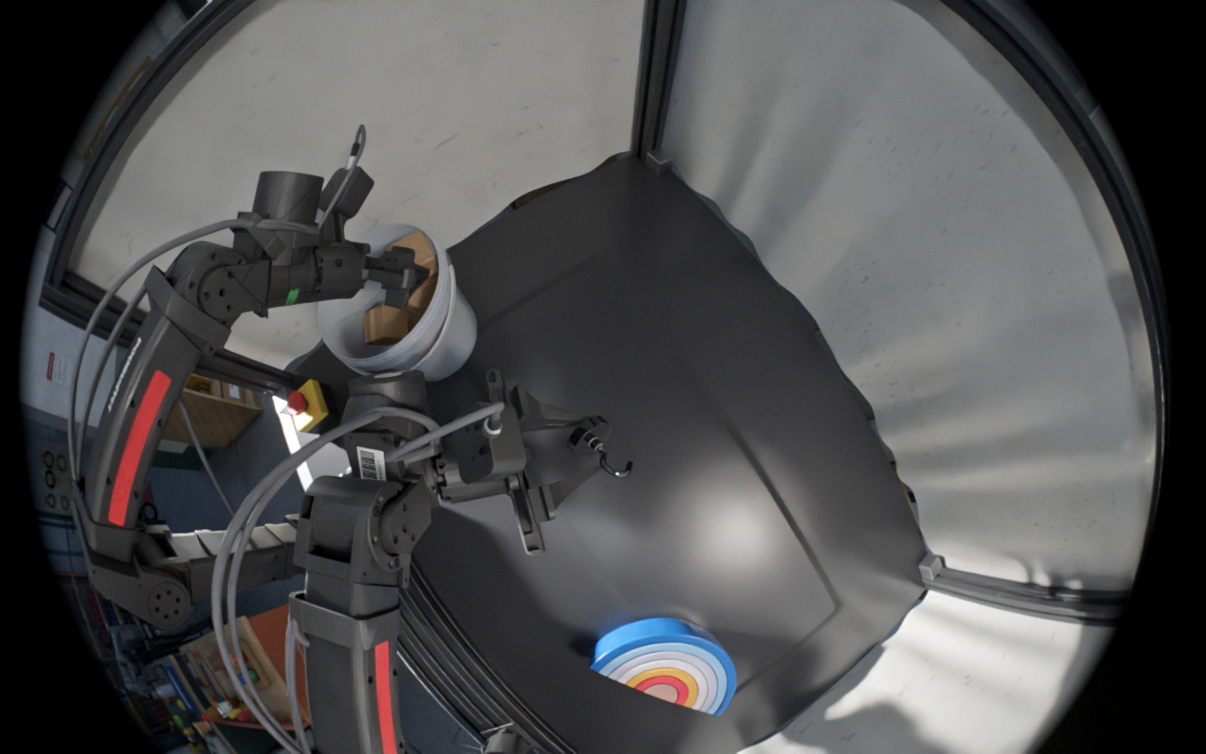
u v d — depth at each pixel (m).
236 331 0.384
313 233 0.211
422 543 0.489
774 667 0.436
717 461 0.515
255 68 0.130
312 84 0.200
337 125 0.269
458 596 0.472
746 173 0.480
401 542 0.189
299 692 0.476
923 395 0.394
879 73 0.185
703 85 0.409
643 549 0.489
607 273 0.578
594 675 0.444
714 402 0.533
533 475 0.513
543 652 0.453
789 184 0.428
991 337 0.242
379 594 0.168
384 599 0.171
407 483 0.224
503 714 0.390
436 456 0.272
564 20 0.300
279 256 0.192
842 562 0.474
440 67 0.290
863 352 0.473
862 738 0.251
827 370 0.543
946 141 0.176
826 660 0.431
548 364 0.547
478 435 0.216
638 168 0.628
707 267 0.581
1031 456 0.203
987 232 0.186
